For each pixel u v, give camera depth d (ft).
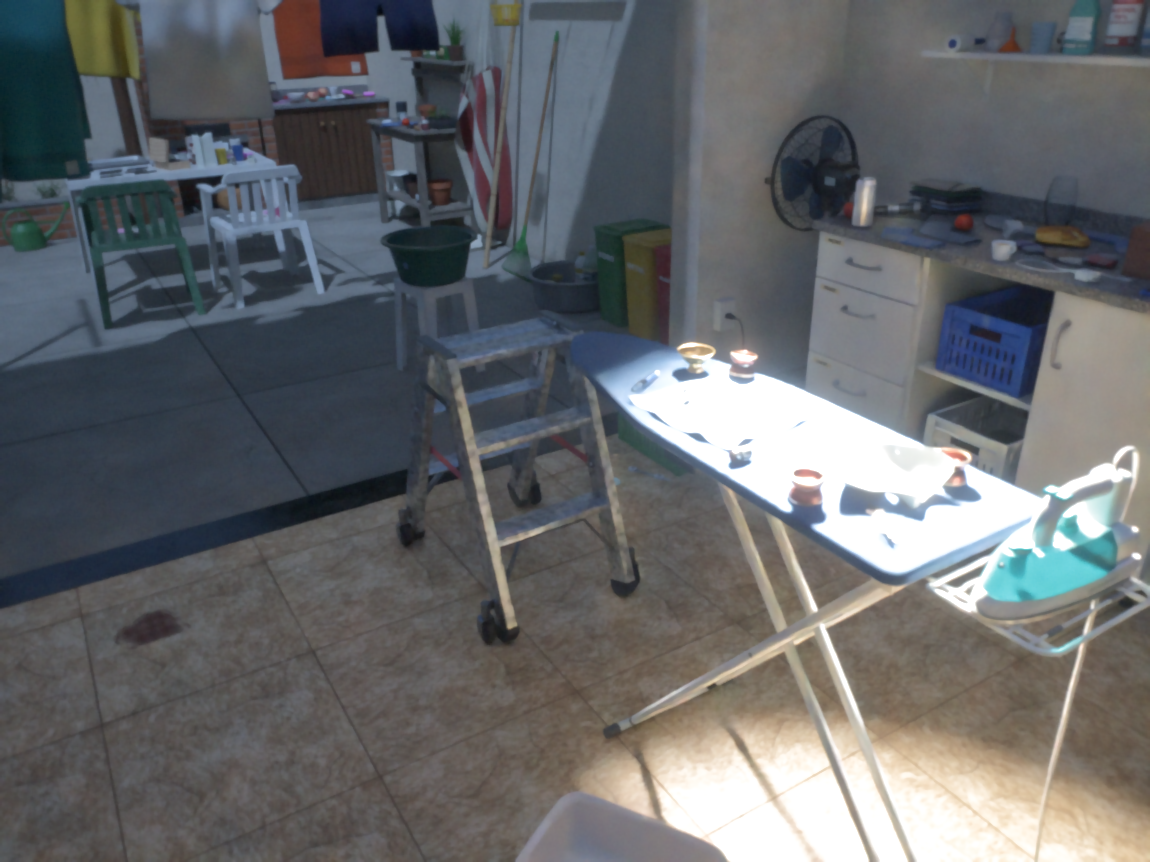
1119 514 4.128
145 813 6.582
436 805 6.597
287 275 19.751
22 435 12.520
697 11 10.760
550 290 16.837
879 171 11.870
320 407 13.200
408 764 6.964
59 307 17.926
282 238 19.795
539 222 20.108
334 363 14.818
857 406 10.601
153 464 11.643
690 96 11.233
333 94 26.431
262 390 13.842
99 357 15.288
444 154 23.633
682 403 5.894
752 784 6.717
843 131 12.222
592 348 6.869
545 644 8.227
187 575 9.342
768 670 7.853
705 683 6.087
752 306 12.680
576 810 6.120
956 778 6.732
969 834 6.281
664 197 15.977
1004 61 10.060
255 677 7.896
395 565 9.436
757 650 5.468
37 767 7.002
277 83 26.005
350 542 9.857
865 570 4.235
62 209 23.084
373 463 11.551
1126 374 7.809
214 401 13.477
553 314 8.760
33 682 7.893
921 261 9.371
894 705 7.436
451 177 23.599
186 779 6.865
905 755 6.945
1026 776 6.736
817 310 10.786
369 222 24.442
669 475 11.108
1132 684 7.608
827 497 4.757
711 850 5.702
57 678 7.934
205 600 8.941
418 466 9.116
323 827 6.439
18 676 7.968
